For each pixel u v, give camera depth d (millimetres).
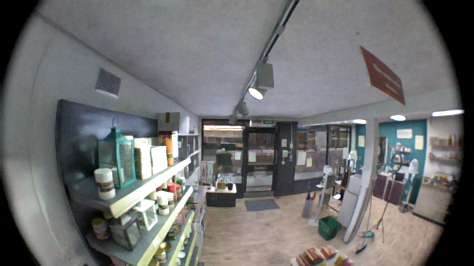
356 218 1220
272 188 3720
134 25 368
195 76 1070
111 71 617
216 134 3673
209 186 3409
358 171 3143
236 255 1523
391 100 807
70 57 247
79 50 291
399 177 1375
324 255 703
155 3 286
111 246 289
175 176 1099
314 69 795
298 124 3686
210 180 3295
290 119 3688
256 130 3706
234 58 788
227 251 1616
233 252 1594
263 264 1291
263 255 1485
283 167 3707
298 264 708
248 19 433
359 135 3541
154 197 733
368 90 851
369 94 932
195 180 3378
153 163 640
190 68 915
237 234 2077
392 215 1066
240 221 2523
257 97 850
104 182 291
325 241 1461
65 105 258
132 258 284
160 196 687
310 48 567
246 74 1033
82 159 373
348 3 184
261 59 733
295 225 2175
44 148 167
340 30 348
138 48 555
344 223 1643
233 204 3115
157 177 607
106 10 206
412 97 445
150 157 637
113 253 258
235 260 1413
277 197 3586
